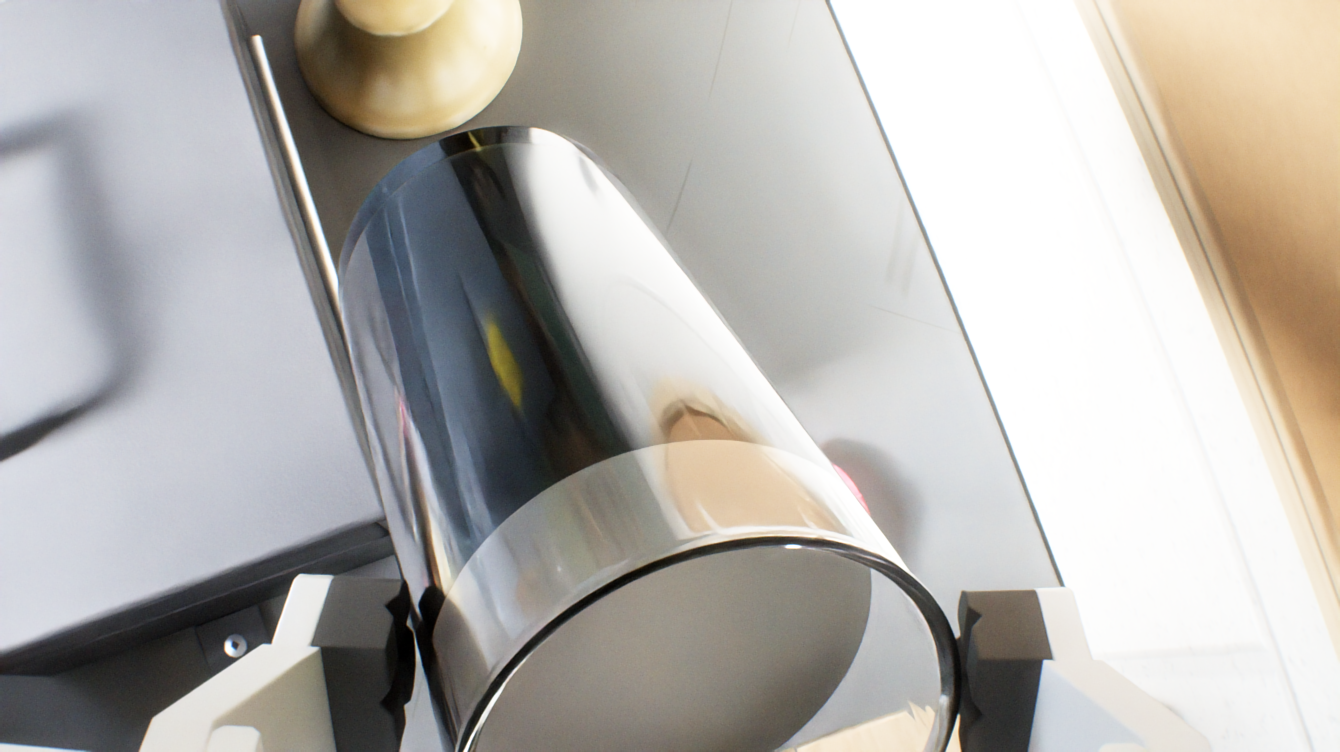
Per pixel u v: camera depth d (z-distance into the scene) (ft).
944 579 1.890
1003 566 1.898
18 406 1.503
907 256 1.953
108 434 1.505
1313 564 1.149
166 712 0.620
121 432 1.506
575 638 0.725
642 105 1.961
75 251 1.532
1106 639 1.824
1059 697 0.657
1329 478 1.112
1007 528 1.906
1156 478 1.528
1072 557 1.849
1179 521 1.506
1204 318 1.313
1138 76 1.172
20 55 1.562
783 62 1.984
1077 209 1.497
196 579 1.490
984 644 0.672
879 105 1.973
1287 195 1.041
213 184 1.554
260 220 1.551
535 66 1.960
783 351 1.922
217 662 1.801
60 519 1.488
